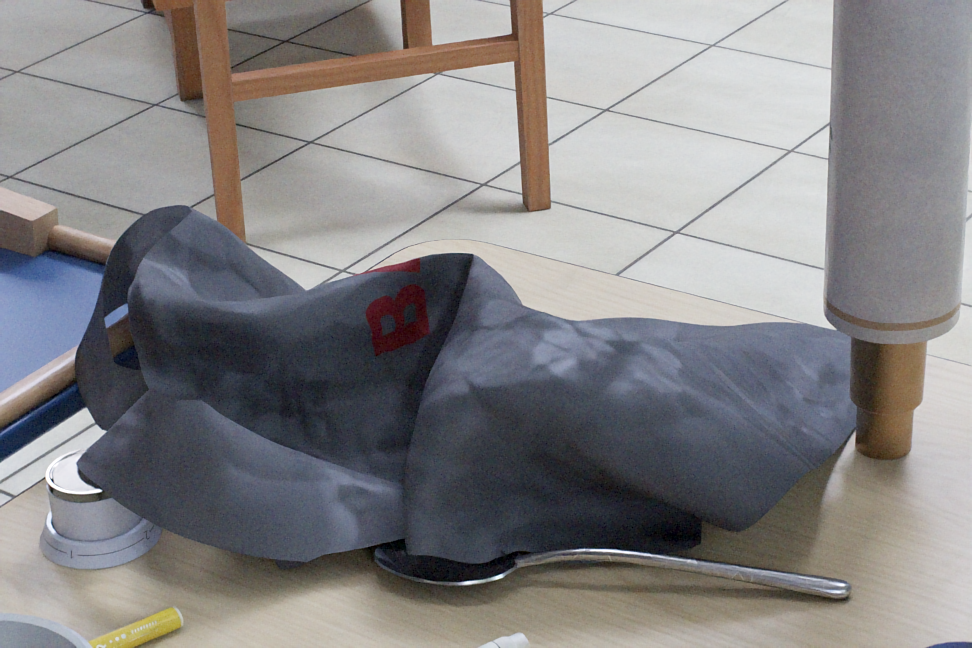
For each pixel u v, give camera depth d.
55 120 3.323
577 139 3.154
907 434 0.933
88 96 3.403
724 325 1.048
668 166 3.056
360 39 3.557
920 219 0.866
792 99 3.247
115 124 3.295
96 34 3.649
